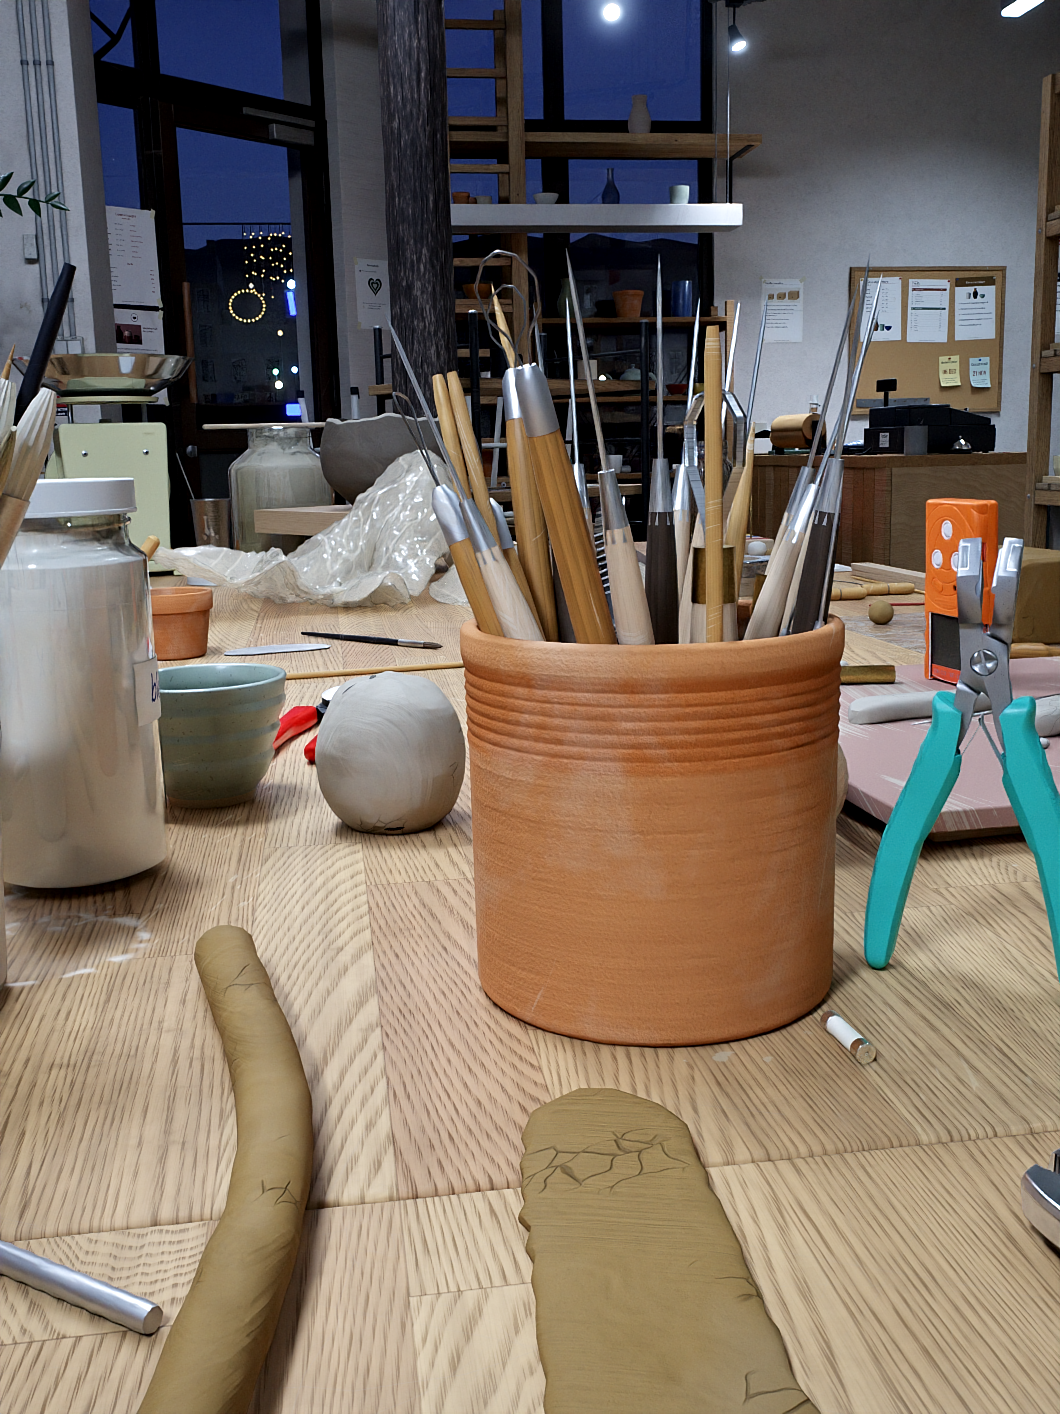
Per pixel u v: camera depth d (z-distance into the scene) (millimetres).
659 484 412
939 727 432
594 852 394
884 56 6376
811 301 6532
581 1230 301
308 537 1998
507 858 415
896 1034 409
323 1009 439
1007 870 561
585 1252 291
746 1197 322
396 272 3391
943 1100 368
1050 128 3531
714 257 6423
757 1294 278
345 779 625
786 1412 243
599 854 394
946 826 581
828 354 6592
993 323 6675
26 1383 264
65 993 457
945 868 566
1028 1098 368
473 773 432
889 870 448
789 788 399
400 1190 330
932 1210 315
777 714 391
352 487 1956
